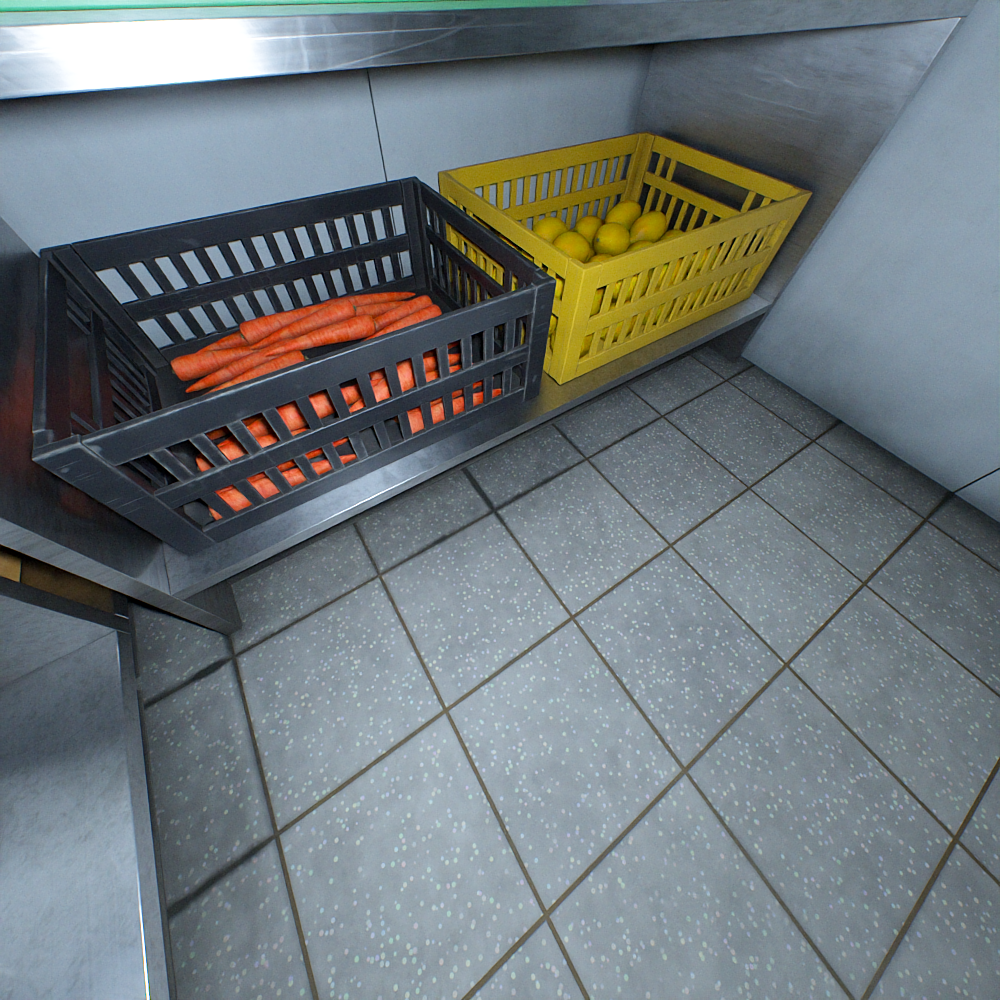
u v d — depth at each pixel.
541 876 0.371
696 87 0.670
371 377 0.522
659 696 0.462
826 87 0.542
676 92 0.699
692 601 0.529
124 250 0.460
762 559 0.568
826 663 0.488
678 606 0.525
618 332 0.594
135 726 0.327
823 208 0.601
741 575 0.553
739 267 0.623
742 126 0.641
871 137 0.528
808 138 0.580
